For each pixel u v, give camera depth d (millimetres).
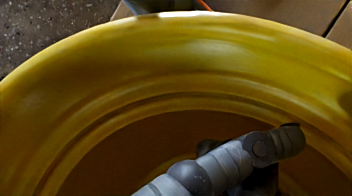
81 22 1331
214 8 326
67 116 262
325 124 222
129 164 310
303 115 225
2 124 240
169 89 248
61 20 1353
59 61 218
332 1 301
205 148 238
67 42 214
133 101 255
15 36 1405
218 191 180
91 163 288
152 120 270
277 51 189
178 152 315
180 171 175
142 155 308
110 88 253
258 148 188
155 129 283
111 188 316
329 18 301
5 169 264
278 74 214
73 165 279
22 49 1397
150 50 219
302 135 199
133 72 242
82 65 226
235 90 236
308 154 250
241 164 183
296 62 191
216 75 236
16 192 276
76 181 290
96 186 306
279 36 182
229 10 323
